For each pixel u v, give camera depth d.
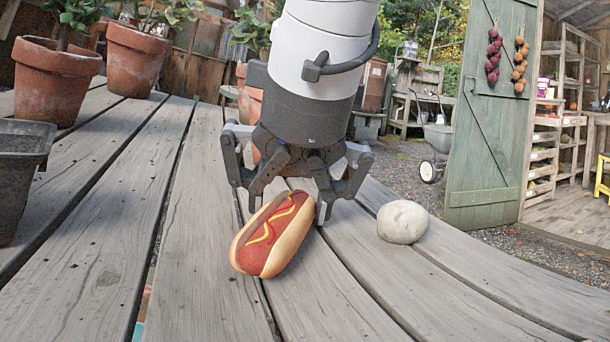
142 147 0.223
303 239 0.200
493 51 1.960
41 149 0.072
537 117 2.328
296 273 0.150
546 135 2.497
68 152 0.130
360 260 0.194
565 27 3.091
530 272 0.211
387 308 0.145
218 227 0.164
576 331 0.128
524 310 0.155
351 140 3.913
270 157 0.196
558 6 3.622
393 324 0.125
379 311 0.135
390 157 3.422
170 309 0.070
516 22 2.230
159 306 0.068
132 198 0.134
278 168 0.195
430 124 5.378
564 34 3.074
